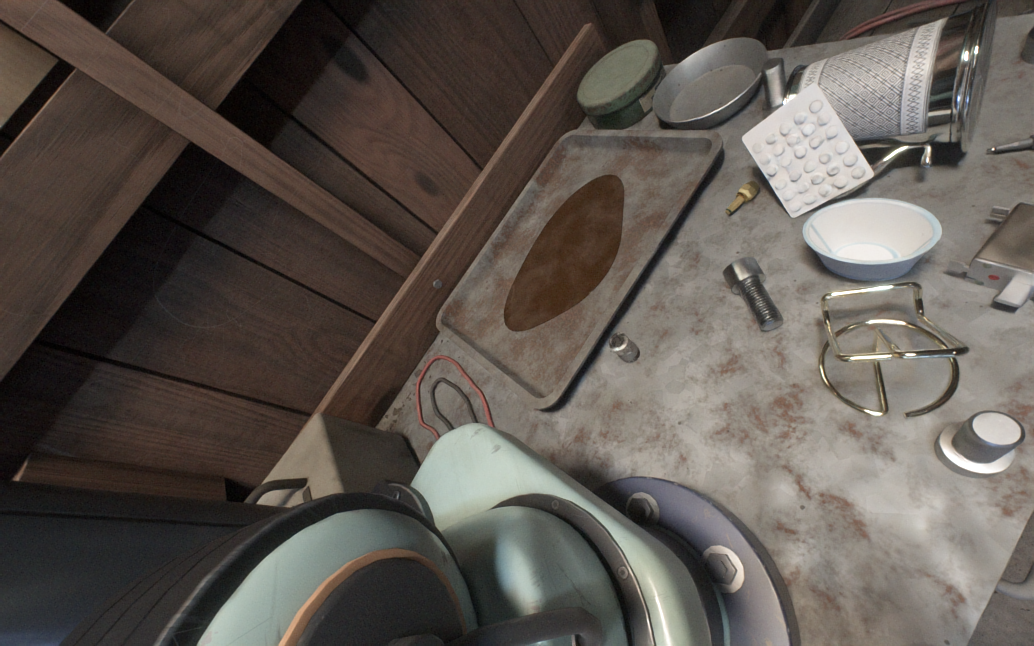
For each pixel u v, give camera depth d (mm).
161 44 383
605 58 604
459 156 657
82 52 328
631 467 359
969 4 871
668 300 414
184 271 486
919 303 265
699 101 517
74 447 475
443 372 571
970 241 293
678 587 153
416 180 625
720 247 408
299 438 450
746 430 320
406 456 500
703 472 324
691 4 879
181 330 504
